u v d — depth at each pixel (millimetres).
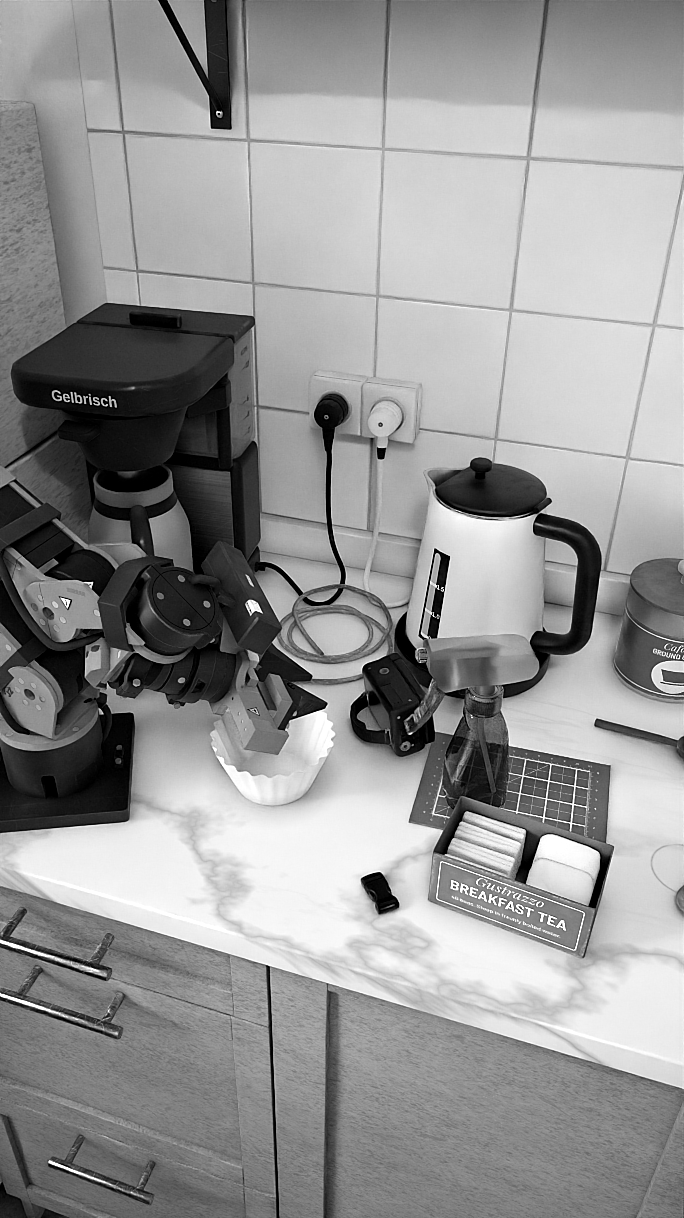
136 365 945
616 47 887
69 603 741
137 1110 1101
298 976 845
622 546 1152
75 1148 1152
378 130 990
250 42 983
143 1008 959
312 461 1224
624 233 969
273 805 906
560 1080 819
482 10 905
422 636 1050
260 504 1287
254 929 790
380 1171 1000
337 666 1092
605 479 1114
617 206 958
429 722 945
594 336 1032
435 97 957
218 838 872
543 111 933
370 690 983
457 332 1077
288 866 846
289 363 1161
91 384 909
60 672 826
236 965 866
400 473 1194
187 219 1105
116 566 788
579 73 907
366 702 1006
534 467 1133
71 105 1082
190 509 1158
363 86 972
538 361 1065
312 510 1264
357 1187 1034
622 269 987
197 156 1062
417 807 905
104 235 1148
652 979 756
